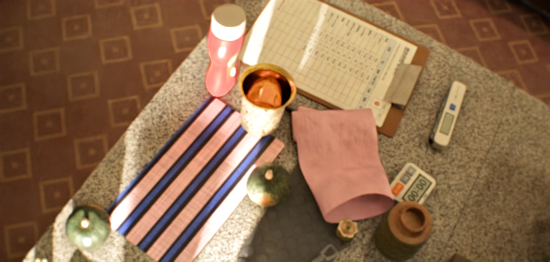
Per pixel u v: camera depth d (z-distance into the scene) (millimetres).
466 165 1143
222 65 1065
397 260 1029
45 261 935
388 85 1204
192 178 1064
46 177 1937
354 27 1265
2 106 2041
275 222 1042
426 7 2488
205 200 1048
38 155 1971
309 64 1206
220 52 1033
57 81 2115
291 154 1111
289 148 1116
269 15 1254
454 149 1157
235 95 1157
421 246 1002
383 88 1199
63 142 2005
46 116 2044
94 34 2230
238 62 1134
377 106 1177
